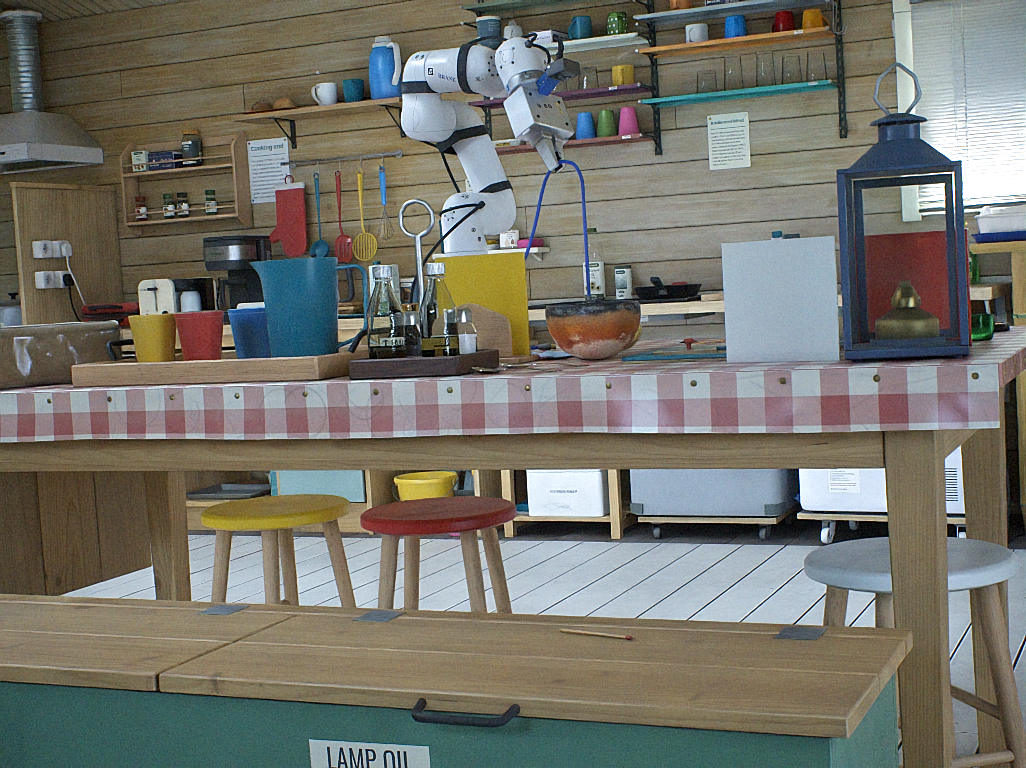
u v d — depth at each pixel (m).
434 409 2.094
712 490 4.875
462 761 1.631
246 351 2.499
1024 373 4.576
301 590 4.514
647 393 1.969
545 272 5.691
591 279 5.488
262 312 2.494
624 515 5.124
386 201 5.933
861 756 1.591
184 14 6.233
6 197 6.685
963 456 2.523
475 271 2.396
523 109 2.647
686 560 4.625
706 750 1.519
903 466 1.908
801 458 1.963
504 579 3.010
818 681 1.574
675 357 2.136
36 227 6.001
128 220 6.327
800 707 1.486
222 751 1.757
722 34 5.344
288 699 1.701
